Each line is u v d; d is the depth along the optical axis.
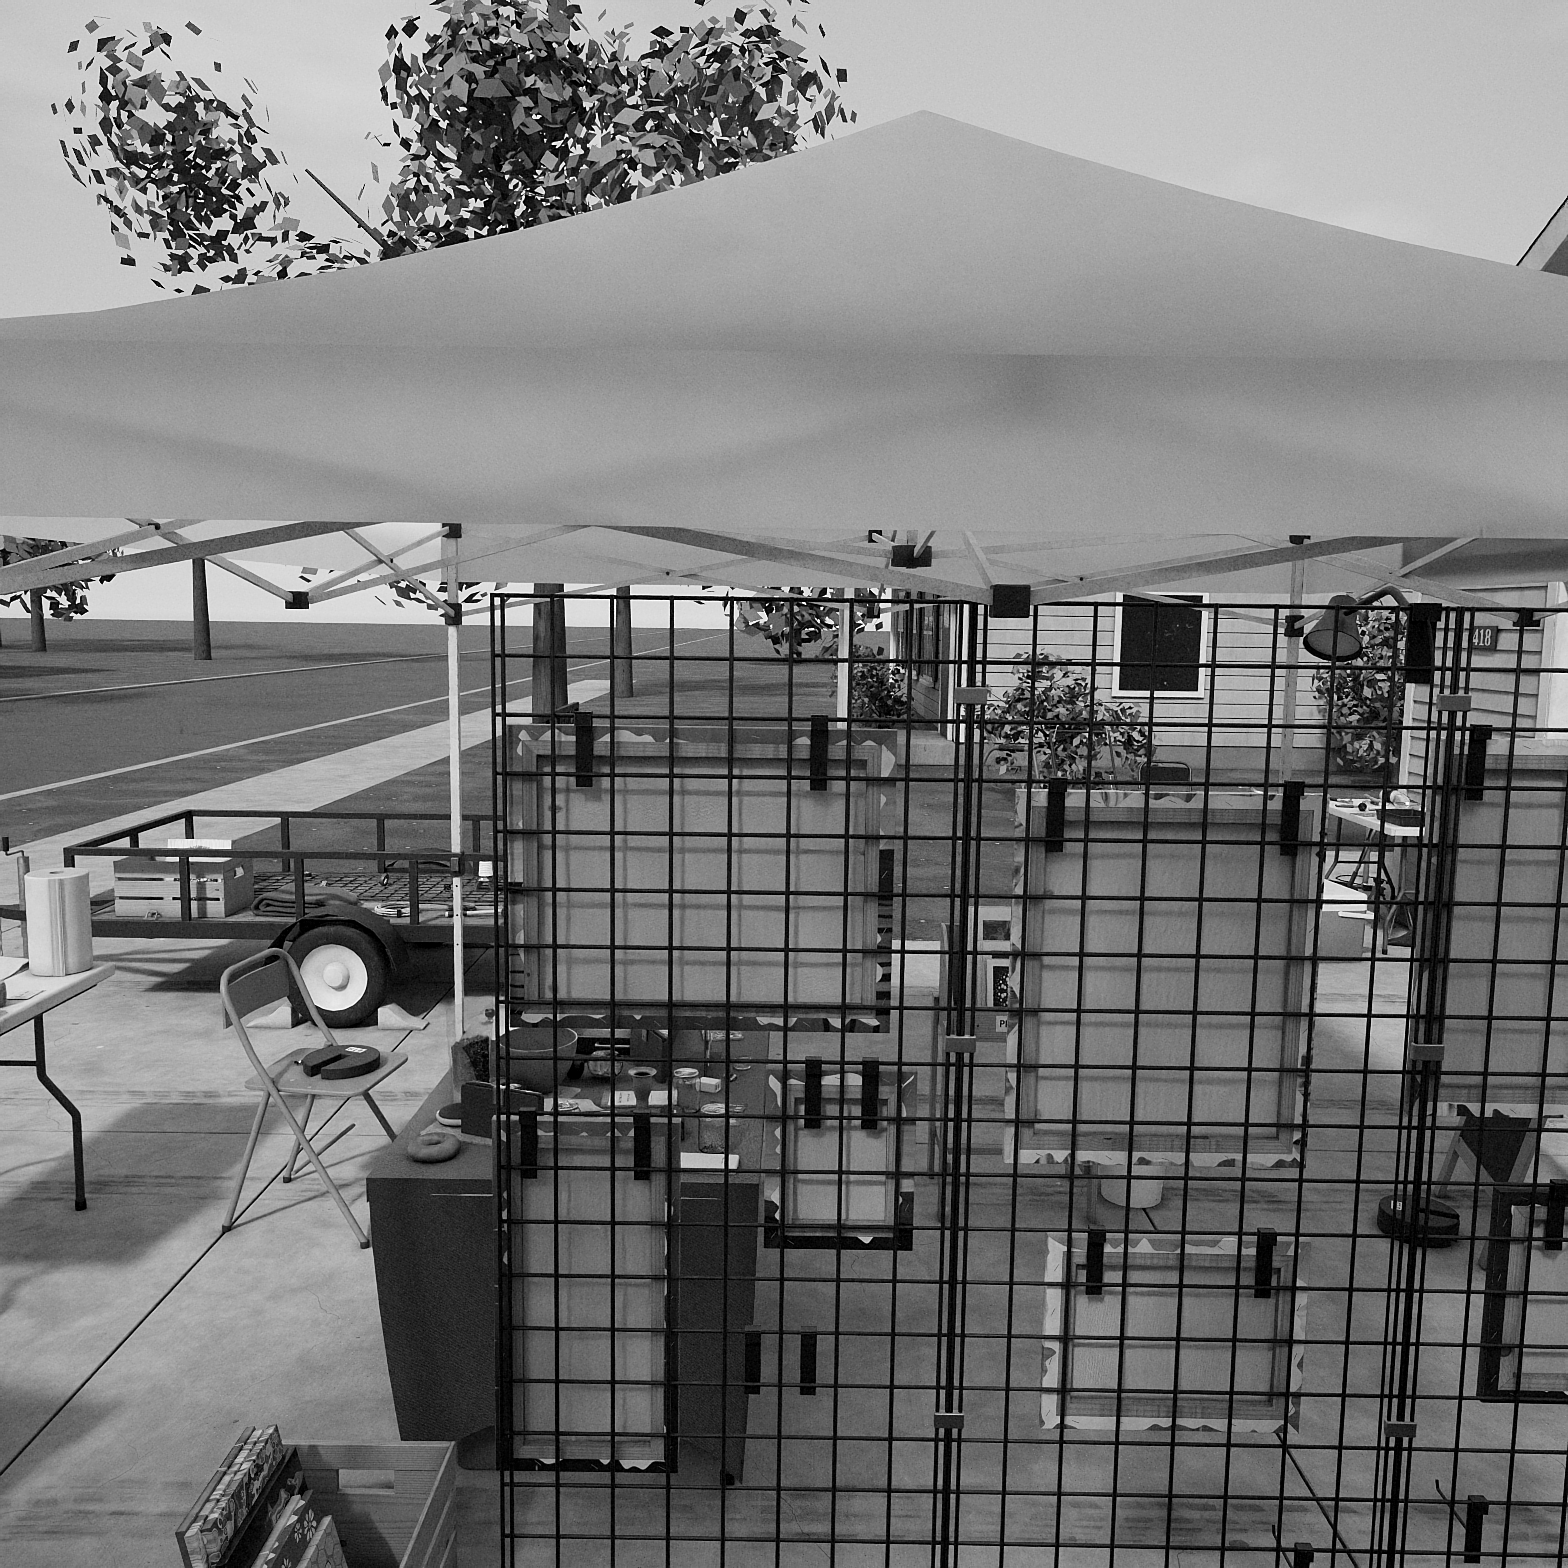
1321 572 4.244
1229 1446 1.819
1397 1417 1.814
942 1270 1.791
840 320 1.964
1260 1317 1.832
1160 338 1.875
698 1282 2.640
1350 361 1.523
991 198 2.447
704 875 1.761
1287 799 1.723
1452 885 1.723
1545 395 1.528
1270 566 4.362
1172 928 1.766
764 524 1.551
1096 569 4.368
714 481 1.544
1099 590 1.595
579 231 2.207
